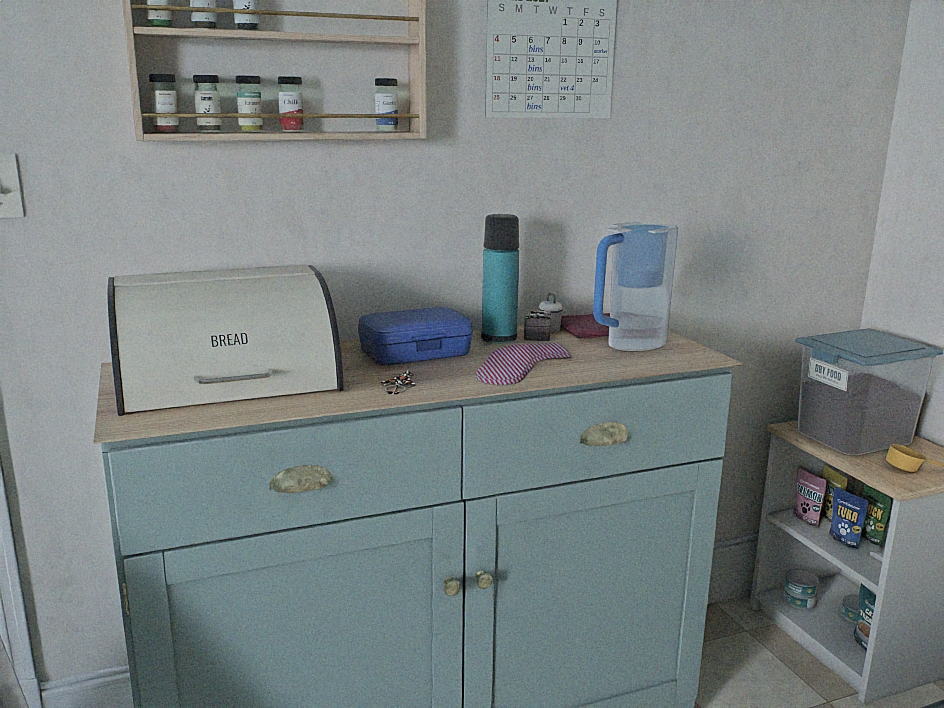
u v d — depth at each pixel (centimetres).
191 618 141.0
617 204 196.3
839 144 214.7
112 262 160.2
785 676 211.9
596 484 163.1
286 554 143.3
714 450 171.7
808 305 226.0
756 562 234.8
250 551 140.7
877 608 195.6
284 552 143.1
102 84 151.3
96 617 178.7
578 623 172.4
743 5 193.6
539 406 153.4
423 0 160.0
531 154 185.0
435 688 162.9
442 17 169.7
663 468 168.4
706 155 201.3
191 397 139.7
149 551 134.5
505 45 175.5
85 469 169.2
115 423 132.9
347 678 155.7
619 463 163.8
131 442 130.5
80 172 153.9
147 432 129.6
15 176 149.8
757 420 231.0
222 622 143.3
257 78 155.6
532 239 190.9
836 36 205.2
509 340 178.6
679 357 170.5
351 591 150.8
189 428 131.4
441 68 172.5
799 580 229.9
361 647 154.9
